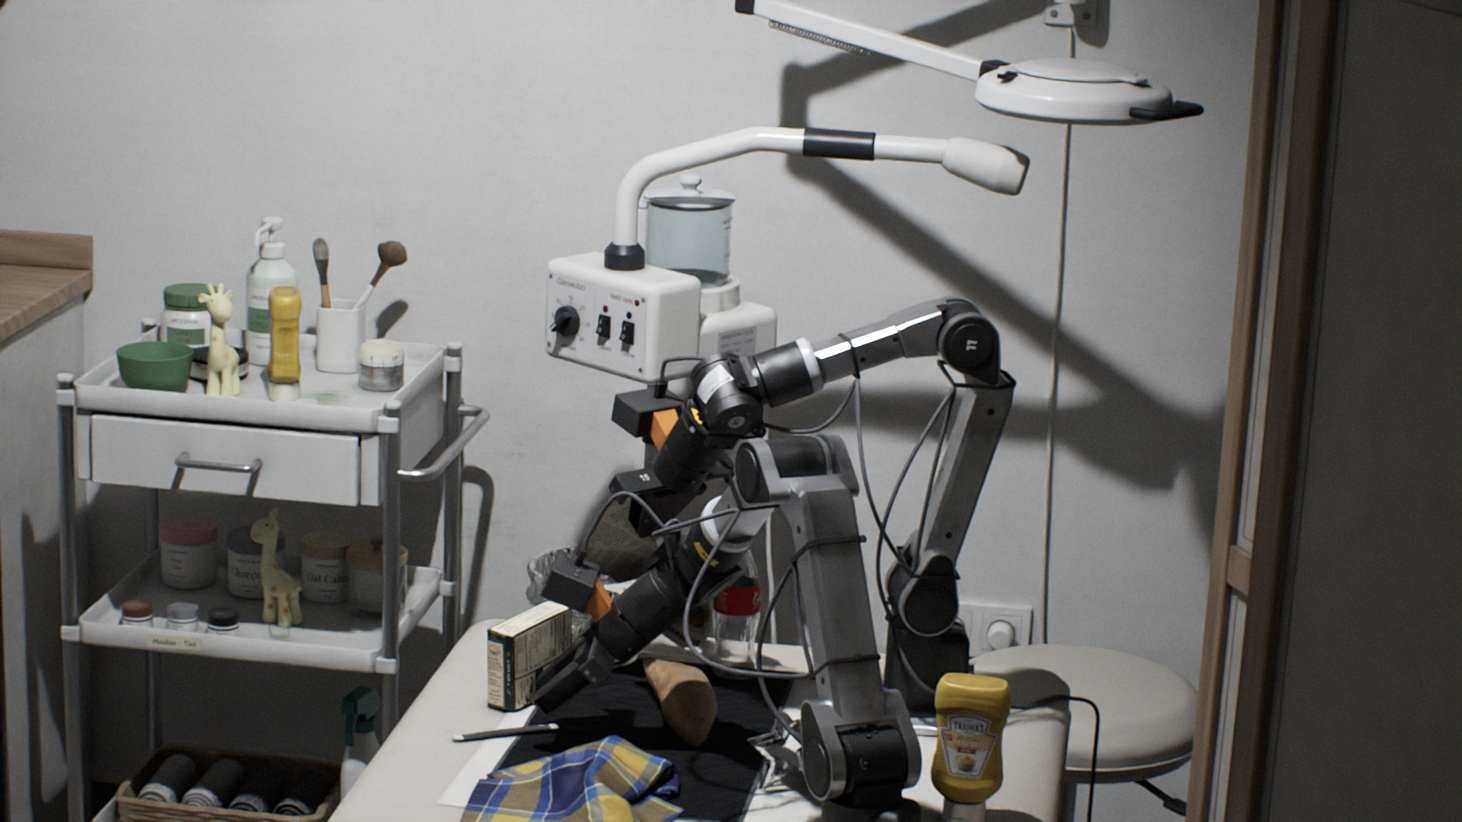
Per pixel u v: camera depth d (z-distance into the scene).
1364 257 1.888
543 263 4.082
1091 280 3.964
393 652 3.788
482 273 4.100
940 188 3.965
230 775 4.104
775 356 2.949
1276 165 2.737
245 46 4.068
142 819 3.992
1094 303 3.972
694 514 4.142
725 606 3.133
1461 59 1.766
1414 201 1.826
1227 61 3.857
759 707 3.086
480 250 4.091
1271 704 2.031
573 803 2.768
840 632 2.599
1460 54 1.766
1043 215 3.952
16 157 4.166
